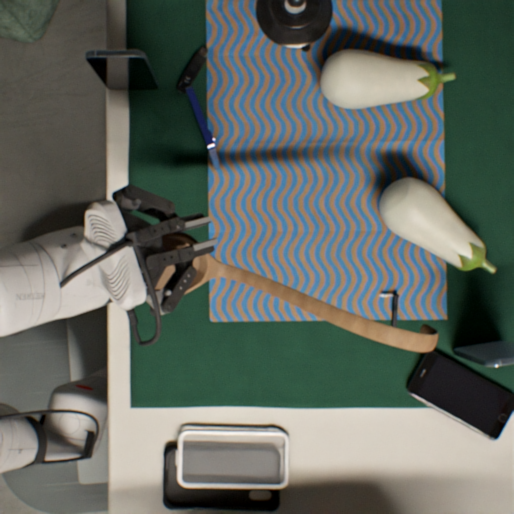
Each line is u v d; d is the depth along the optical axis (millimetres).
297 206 1005
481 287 999
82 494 1433
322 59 1010
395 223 940
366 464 994
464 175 1005
